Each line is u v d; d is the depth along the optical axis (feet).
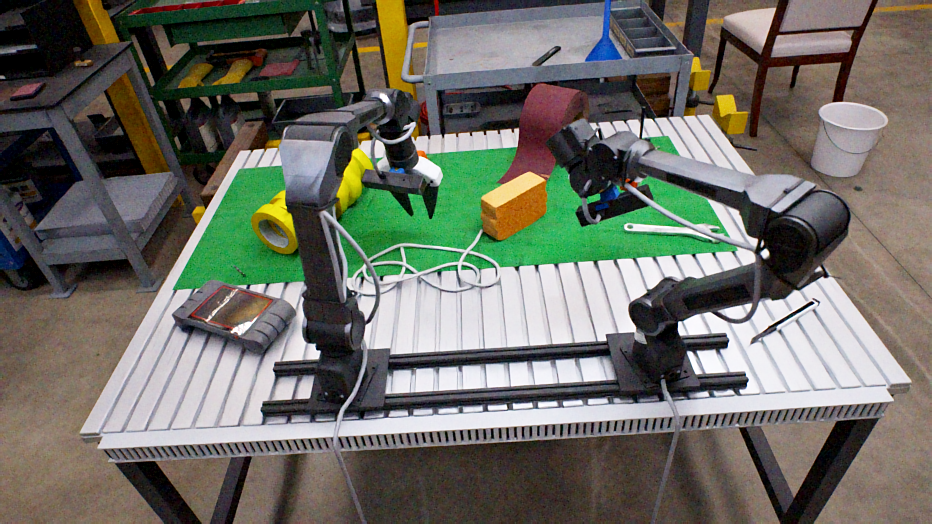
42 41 6.882
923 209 8.105
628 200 3.065
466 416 3.141
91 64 7.192
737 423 3.122
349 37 10.410
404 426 3.122
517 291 3.860
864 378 3.108
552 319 3.637
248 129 8.291
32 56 7.638
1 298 8.176
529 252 4.160
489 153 5.308
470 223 4.489
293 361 3.442
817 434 5.556
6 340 7.485
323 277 2.789
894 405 5.727
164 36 17.369
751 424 3.110
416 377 3.363
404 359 3.388
